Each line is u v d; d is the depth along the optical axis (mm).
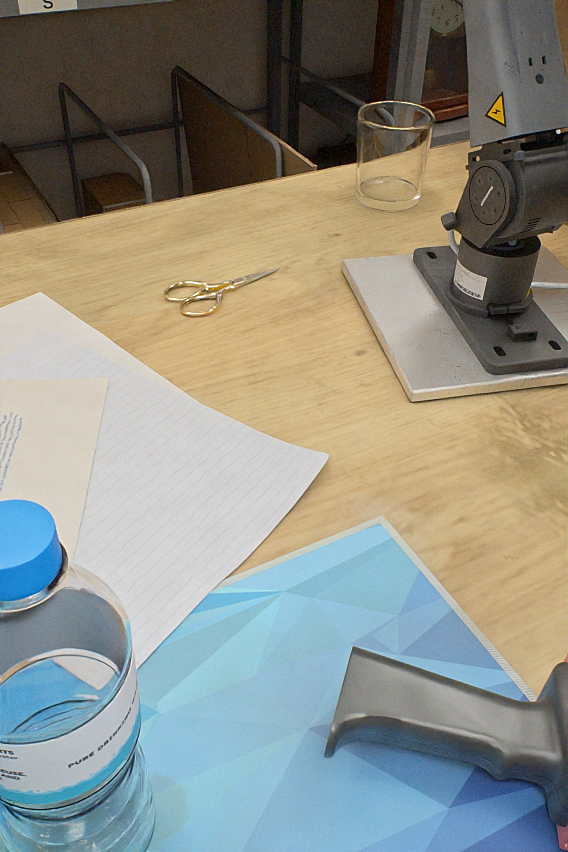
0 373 612
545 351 621
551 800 346
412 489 532
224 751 385
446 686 362
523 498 528
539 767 341
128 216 827
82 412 579
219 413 584
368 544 488
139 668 418
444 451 561
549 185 571
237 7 2030
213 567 473
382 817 363
